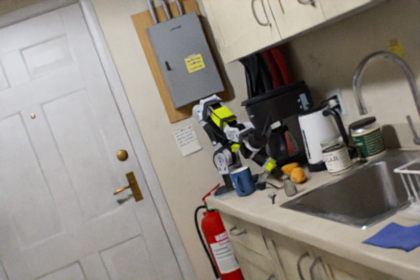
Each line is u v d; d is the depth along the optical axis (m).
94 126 2.805
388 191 1.893
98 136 2.810
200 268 2.939
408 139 1.934
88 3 2.774
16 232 2.699
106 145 2.821
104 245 2.806
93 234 2.791
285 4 1.762
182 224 2.914
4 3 2.675
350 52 2.114
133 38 2.849
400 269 1.072
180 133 2.913
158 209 2.879
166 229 2.883
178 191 2.909
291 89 2.318
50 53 2.742
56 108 2.749
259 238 2.022
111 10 2.819
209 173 2.955
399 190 1.854
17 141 2.697
